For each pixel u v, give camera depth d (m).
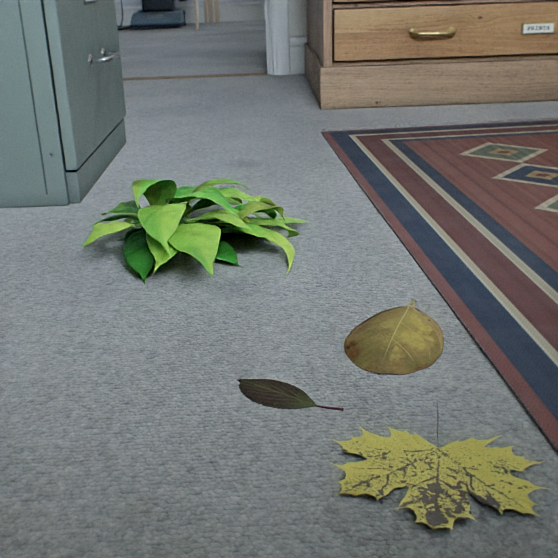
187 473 0.540
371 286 0.842
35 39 1.086
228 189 0.992
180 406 0.623
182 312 0.795
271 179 1.283
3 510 0.509
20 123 1.129
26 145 1.141
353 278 0.865
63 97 1.118
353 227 1.034
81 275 0.902
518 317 0.747
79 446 0.575
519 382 0.633
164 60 3.072
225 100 2.077
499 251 0.919
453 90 1.878
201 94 2.193
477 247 0.934
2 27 1.079
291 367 0.677
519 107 1.830
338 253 0.942
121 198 1.206
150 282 0.875
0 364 0.701
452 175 1.253
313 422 0.595
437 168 1.299
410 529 0.478
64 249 0.990
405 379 0.651
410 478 0.522
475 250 0.925
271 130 1.671
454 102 1.889
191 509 0.503
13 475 0.544
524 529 0.475
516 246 0.933
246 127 1.713
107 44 1.420
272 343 0.722
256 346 0.717
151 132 1.696
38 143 1.140
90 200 1.201
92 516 0.500
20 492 0.526
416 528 0.479
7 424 0.607
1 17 1.074
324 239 0.992
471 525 0.480
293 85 2.298
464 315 0.756
